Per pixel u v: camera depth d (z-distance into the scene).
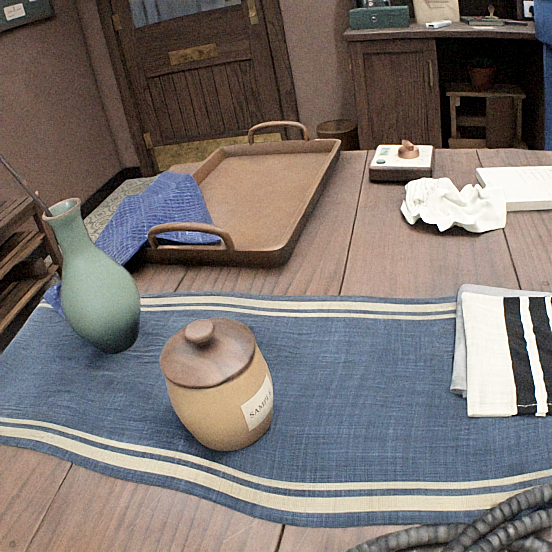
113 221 0.638
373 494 0.282
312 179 0.680
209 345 0.306
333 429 0.333
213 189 0.712
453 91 1.937
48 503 0.308
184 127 2.773
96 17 2.412
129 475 0.324
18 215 1.718
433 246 0.501
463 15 1.978
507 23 1.698
